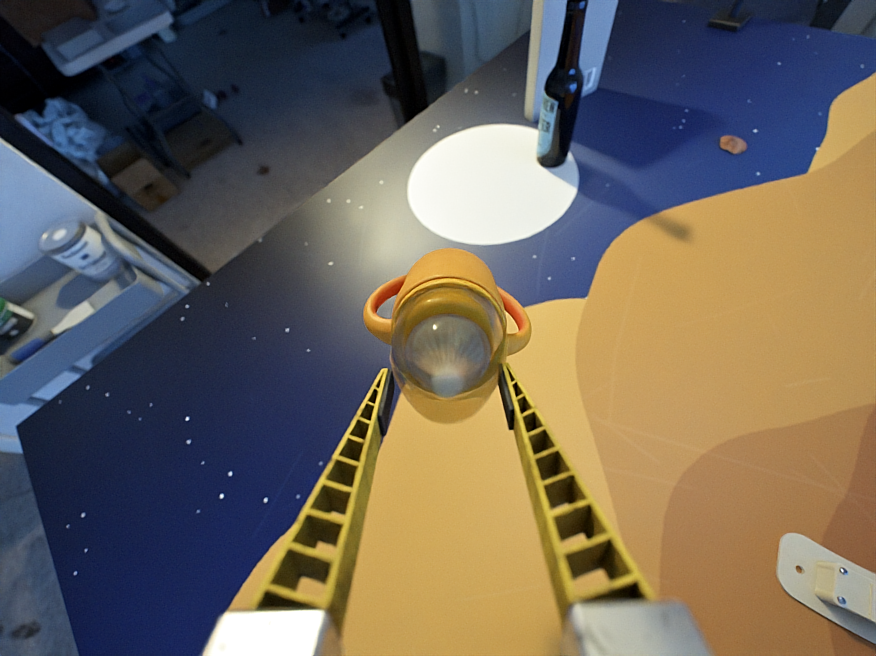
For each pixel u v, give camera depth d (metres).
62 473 0.469
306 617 0.074
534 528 0.358
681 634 0.068
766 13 1.097
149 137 2.571
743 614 0.305
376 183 0.642
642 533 0.342
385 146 0.689
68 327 0.834
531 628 0.322
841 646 0.287
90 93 3.207
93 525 0.429
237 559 0.387
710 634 0.302
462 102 0.717
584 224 0.526
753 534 0.329
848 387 0.373
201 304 0.571
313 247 0.591
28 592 1.272
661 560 0.330
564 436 0.394
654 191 0.534
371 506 0.391
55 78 3.054
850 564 0.307
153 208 2.219
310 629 0.072
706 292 0.446
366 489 0.115
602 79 0.681
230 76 2.930
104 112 2.983
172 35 3.457
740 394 0.386
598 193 0.550
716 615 0.307
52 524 0.438
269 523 0.399
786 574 0.310
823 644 0.289
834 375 0.380
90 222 0.939
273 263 0.588
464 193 0.595
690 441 0.372
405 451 0.413
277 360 0.499
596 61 0.618
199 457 0.449
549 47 0.551
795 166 0.515
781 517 0.331
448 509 0.378
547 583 0.335
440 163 0.640
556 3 0.503
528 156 0.613
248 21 3.417
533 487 0.107
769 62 0.629
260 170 2.250
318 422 0.446
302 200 2.049
